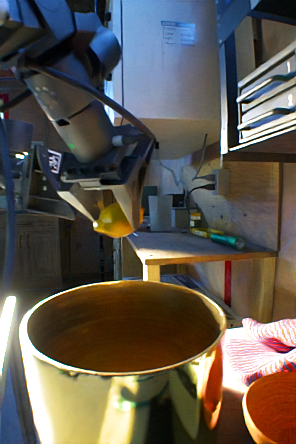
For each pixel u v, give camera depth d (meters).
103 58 0.266
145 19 0.683
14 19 0.170
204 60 0.717
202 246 0.844
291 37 0.646
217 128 0.829
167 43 0.697
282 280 0.738
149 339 0.288
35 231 2.733
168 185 1.997
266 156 0.433
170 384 0.137
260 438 0.196
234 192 0.980
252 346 0.408
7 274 0.195
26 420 0.772
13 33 0.183
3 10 0.163
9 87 2.997
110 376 0.131
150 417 0.135
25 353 0.165
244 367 0.355
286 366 0.279
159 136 0.933
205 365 0.150
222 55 0.397
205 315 0.236
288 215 0.713
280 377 0.273
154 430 0.136
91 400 0.134
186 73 0.713
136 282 0.285
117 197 0.291
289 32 0.654
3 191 3.081
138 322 0.288
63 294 0.253
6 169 0.215
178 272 1.611
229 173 1.013
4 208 2.707
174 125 0.789
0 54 0.208
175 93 0.713
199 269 1.390
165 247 0.839
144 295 0.284
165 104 0.712
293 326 0.384
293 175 0.701
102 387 0.132
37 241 2.746
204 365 0.149
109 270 2.971
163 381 0.135
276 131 0.299
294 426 0.242
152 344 0.287
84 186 0.297
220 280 1.152
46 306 0.232
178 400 0.140
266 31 0.754
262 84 0.287
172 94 0.712
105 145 0.283
